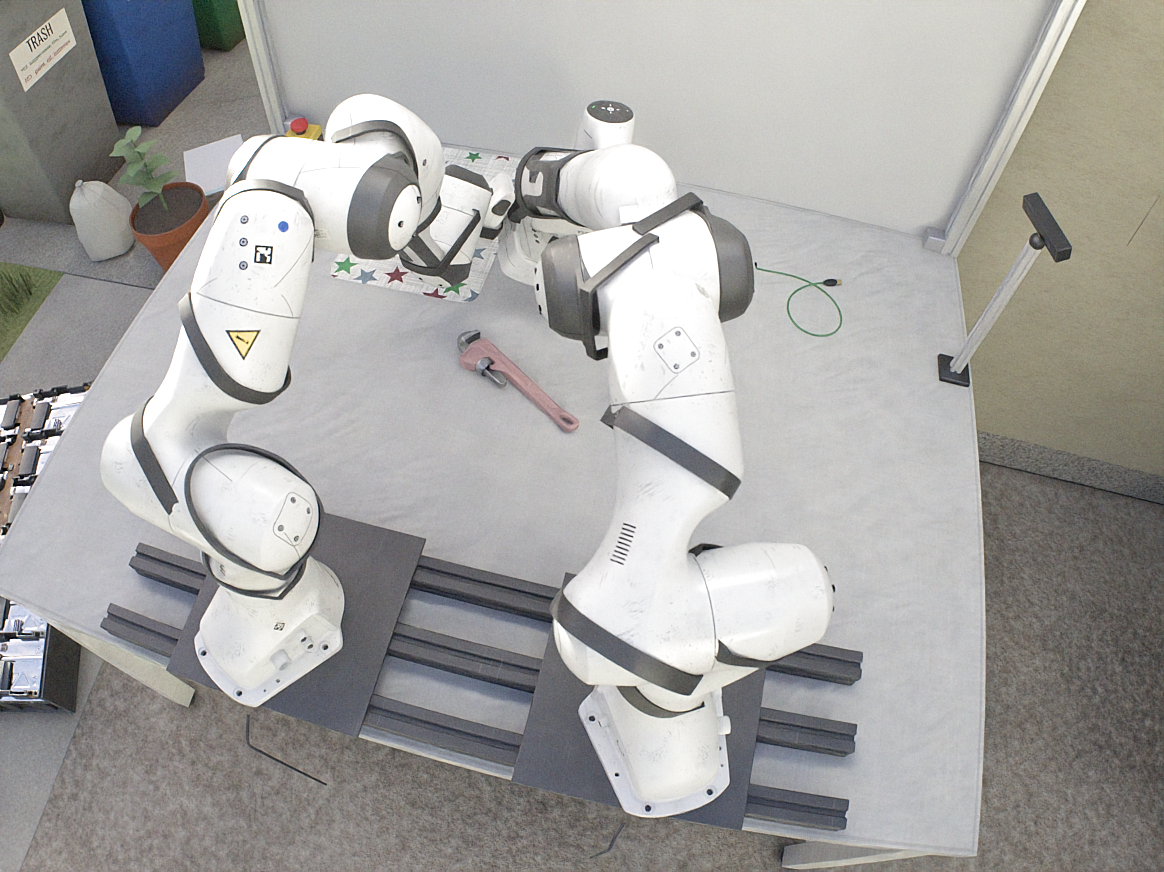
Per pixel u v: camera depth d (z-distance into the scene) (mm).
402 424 1222
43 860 1432
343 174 698
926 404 1286
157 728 1652
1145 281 1477
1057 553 2006
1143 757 1661
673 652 617
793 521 1151
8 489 1833
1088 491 2126
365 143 757
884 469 1209
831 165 1450
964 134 1303
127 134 2076
